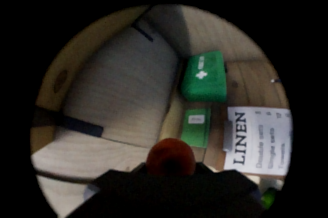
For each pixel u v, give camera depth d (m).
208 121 0.263
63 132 0.096
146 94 0.236
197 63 0.262
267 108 0.122
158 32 0.206
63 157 0.096
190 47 0.257
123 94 0.186
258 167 0.122
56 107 0.068
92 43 0.062
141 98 0.226
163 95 0.288
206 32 0.148
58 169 0.083
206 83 0.220
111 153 0.183
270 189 0.058
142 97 0.228
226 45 0.163
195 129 0.290
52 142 0.076
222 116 0.238
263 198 0.061
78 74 0.094
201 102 0.309
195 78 0.253
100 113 0.154
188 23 0.133
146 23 0.152
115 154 0.191
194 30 0.159
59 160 0.088
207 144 0.258
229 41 0.136
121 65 0.161
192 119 0.308
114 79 0.159
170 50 0.280
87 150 0.139
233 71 0.220
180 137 0.337
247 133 0.170
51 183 0.057
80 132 0.123
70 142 0.109
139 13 0.069
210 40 0.179
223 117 0.235
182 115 0.357
